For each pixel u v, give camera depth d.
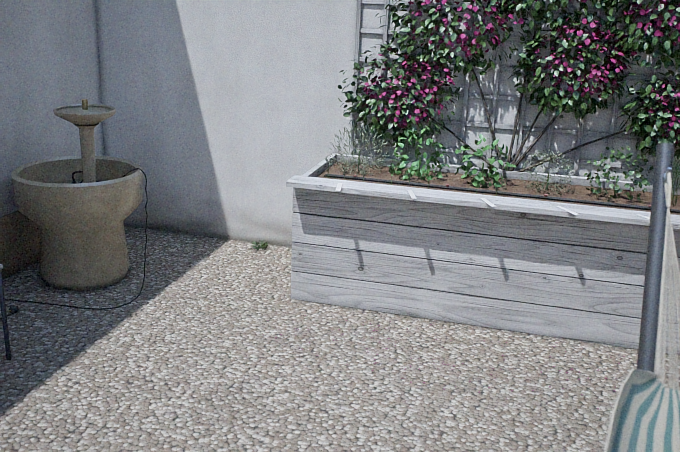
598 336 3.324
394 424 2.655
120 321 3.363
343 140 3.940
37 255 4.014
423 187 3.638
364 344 3.239
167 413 2.667
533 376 3.026
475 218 3.314
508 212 3.267
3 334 3.198
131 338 3.209
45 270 3.674
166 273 3.930
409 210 3.383
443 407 2.776
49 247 3.623
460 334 3.370
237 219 4.435
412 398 2.828
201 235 4.531
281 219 4.360
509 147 3.896
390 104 3.831
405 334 3.348
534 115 3.817
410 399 2.821
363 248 3.496
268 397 2.796
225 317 3.445
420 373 3.014
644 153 3.731
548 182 3.831
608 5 3.504
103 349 3.105
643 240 3.151
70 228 3.531
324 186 3.349
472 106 3.885
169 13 4.171
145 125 4.413
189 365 3.004
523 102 3.793
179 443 2.497
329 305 3.619
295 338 3.268
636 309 3.244
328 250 3.546
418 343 3.268
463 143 3.909
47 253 3.640
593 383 2.991
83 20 4.181
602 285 3.253
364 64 3.968
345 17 3.922
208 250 4.289
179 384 2.860
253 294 3.710
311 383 2.906
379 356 3.139
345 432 2.596
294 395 2.816
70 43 4.090
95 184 3.444
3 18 3.563
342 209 3.467
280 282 3.872
